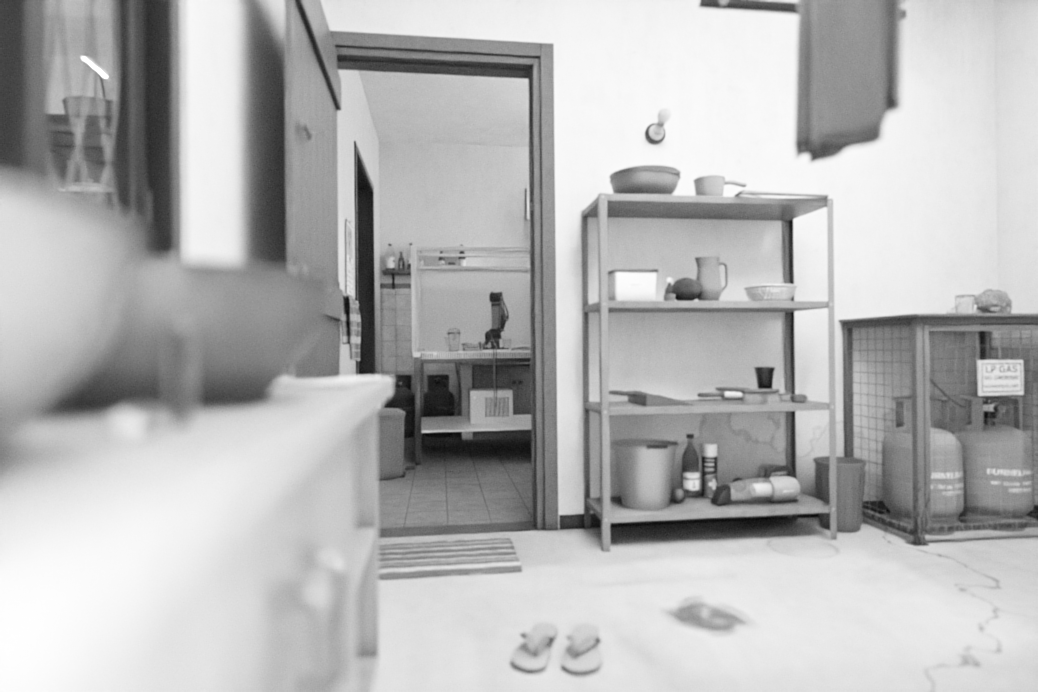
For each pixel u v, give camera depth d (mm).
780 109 2884
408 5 2660
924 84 2982
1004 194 2988
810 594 1990
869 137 1113
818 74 1227
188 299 595
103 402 623
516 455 4658
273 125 2141
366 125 4954
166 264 579
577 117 2756
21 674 155
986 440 2660
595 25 2769
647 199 2457
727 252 2846
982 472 2657
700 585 2074
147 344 592
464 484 3668
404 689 1453
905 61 2970
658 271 2802
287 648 483
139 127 1317
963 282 3005
